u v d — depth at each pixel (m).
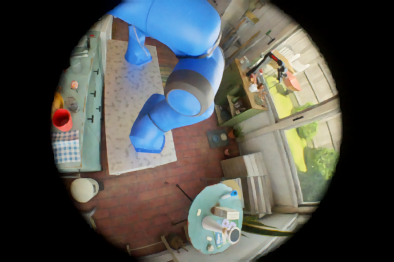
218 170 2.022
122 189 1.324
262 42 1.884
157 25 0.182
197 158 1.910
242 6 1.903
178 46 0.213
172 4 0.159
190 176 1.764
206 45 0.209
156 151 0.823
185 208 1.584
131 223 1.247
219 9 2.073
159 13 0.167
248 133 2.172
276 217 1.555
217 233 0.956
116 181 1.323
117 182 1.324
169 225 1.422
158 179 1.552
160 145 0.795
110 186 1.276
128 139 0.771
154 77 1.011
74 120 0.635
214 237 0.937
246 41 2.080
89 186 0.941
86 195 0.901
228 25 2.266
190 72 0.219
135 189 1.389
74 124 0.630
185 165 1.784
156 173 1.562
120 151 0.727
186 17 0.171
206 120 2.242
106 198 1.218
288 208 1.556
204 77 0.224
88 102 0.806
